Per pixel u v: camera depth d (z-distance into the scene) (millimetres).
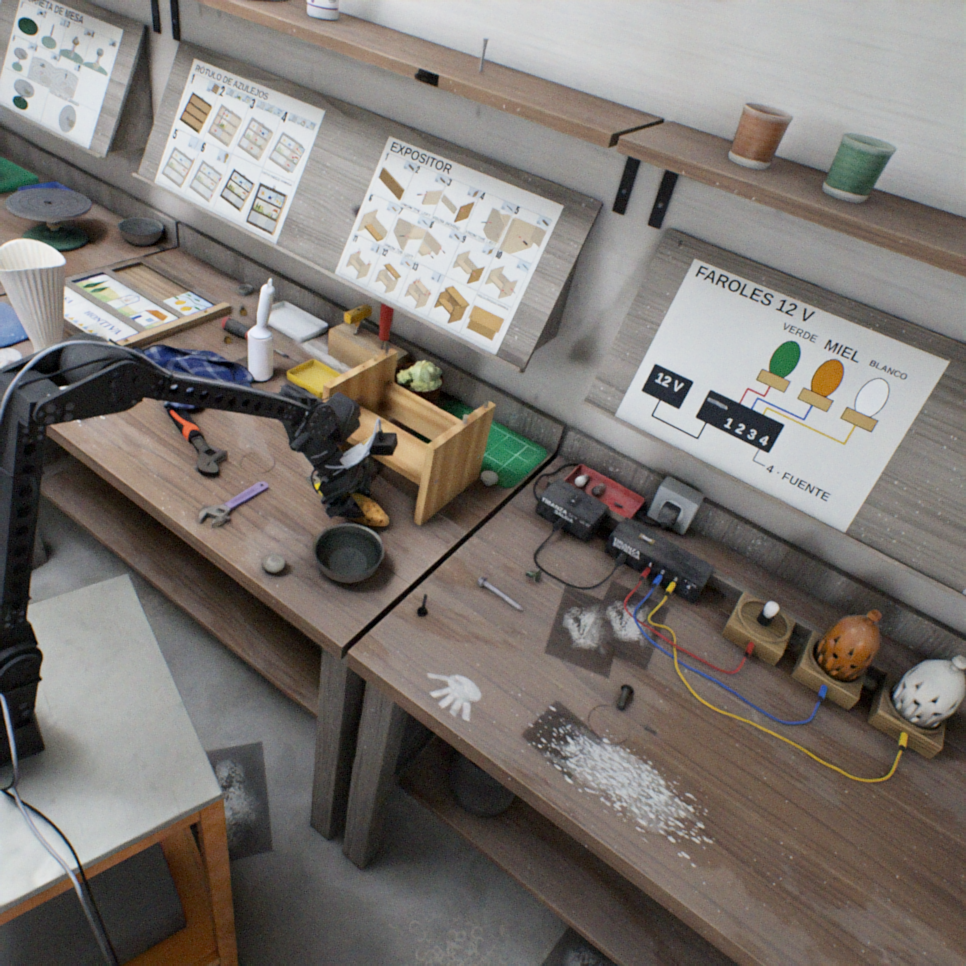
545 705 1093
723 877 938
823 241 1125
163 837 946
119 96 1785
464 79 1137
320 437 1190
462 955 1515
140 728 1011
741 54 1076
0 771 936
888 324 1105
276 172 1587
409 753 1546
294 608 1151
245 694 1890
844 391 1133
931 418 1085
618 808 985
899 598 1314
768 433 1182
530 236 1344
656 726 1098
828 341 1140
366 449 1226
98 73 1812
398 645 1131
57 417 750
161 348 1621
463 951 1521
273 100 1584
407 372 1553
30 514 811
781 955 878
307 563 1228
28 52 1920
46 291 1387
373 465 1457
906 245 885
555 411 1574
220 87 1647
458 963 1503
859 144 921
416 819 1717
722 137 1141
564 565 1331
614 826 965
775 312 1171
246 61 1630
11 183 2122
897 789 1085
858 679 1187
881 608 1319
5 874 849
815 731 1141
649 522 1453
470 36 1303
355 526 1255
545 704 1094
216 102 1653
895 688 1164
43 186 2169
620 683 1148
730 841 977
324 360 1723
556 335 1479
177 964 1297
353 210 1507
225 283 1931
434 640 1151
